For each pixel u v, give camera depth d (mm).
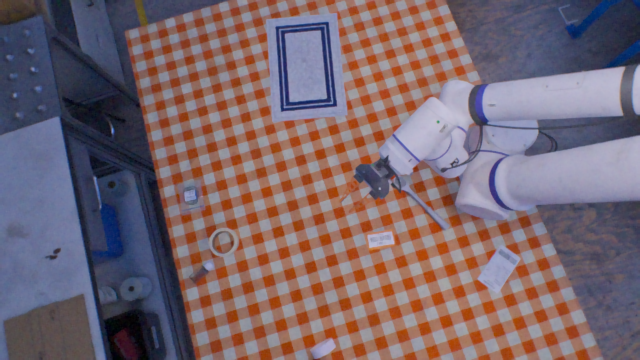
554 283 1344
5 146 1498
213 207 1446
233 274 1390
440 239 1391
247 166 1476
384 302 1351
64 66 2060
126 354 1891
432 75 1530
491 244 1380
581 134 2351
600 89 794
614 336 2100
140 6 2657
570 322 1315
